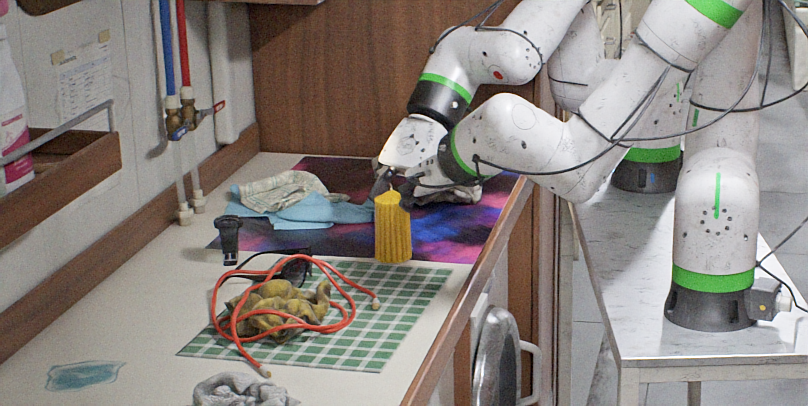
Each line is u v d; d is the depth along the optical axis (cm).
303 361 208.9
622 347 215.6
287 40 307.7
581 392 407.0
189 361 208.9
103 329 219.4
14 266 211.0
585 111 216.9
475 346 285.8
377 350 213.3
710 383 414.7
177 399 196.8
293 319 214.1
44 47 216.5
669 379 214.0
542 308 335.2
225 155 293.5
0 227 174.4
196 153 281.0
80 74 228.7
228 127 289.0
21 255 212.9
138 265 246.3
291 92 311.5
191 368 206.6
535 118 215.1
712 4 206.4
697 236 218.4
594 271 246.9
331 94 310.8
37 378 202.2
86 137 206.8
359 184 293.8
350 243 259.2
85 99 231.0
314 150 315.5
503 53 245.1
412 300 232.8
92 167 198.9
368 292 234.6
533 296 322.5
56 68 220.5
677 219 221.1
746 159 231.3
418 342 217.4
